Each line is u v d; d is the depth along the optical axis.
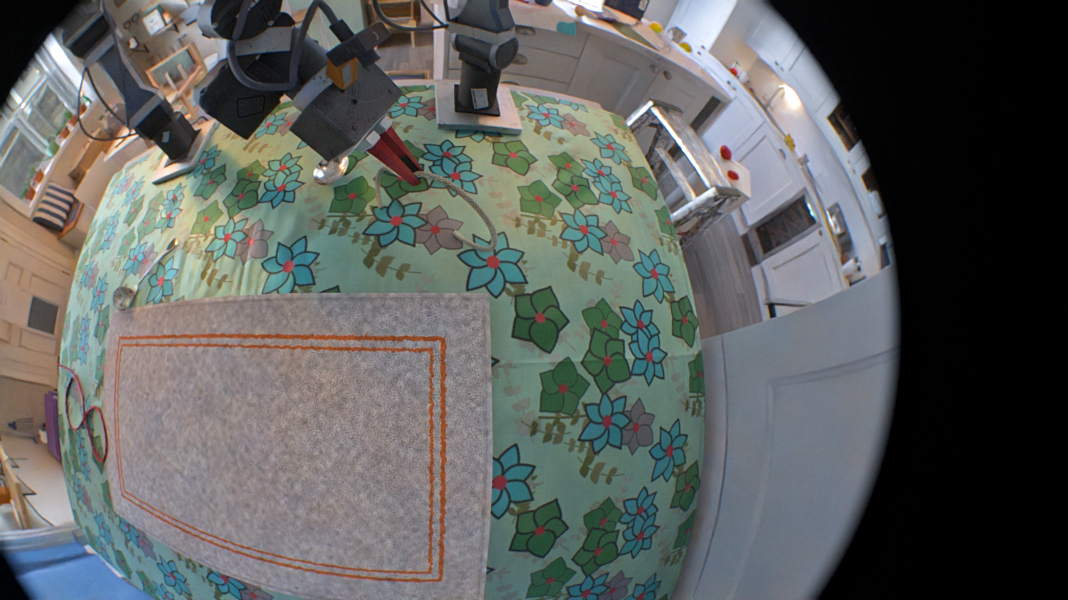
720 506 0.248
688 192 0.774
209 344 0.336
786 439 0.154
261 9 0.093
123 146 0.626
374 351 0.332
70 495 0.260
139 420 0.311
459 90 0.384
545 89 0.863
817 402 0.107
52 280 0.957
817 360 0.114
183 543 0.270
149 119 0.283
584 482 0.299
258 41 0.122
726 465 0.263
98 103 0.850
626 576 0.260
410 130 0.410
